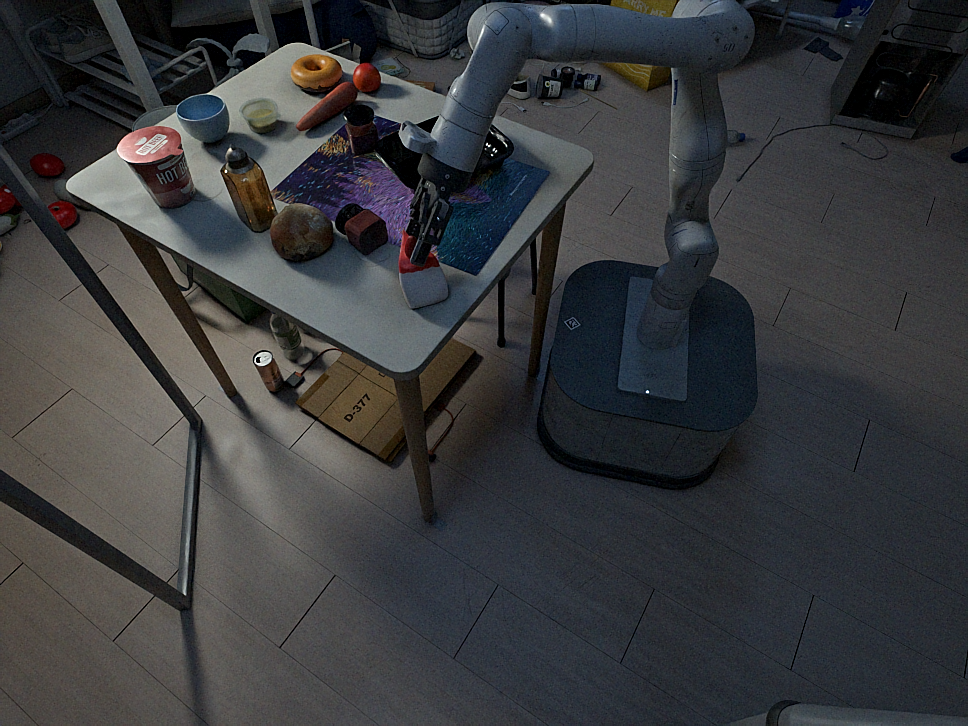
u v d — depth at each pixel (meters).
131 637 1.323
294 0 2.409
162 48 2.278
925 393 1.712
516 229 1.036
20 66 2.356
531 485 1.539
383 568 1.415
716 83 0.955
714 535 1.468
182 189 1.038
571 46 0.788
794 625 1.352
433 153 0.830
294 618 1.349
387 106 1.244
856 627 1.351
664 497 1.524
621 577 1.408
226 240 1.013
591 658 1.309
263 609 1.359
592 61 0.823
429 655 1.309
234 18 2.392
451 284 0.961
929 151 2.363
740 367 1.390
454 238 1.020
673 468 1.458
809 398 1.698
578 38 0.783
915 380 1.737
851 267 1.995
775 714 0.706
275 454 1.581
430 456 1.570
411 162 1.136
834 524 1.488
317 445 1.598
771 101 2.551
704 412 1.320
